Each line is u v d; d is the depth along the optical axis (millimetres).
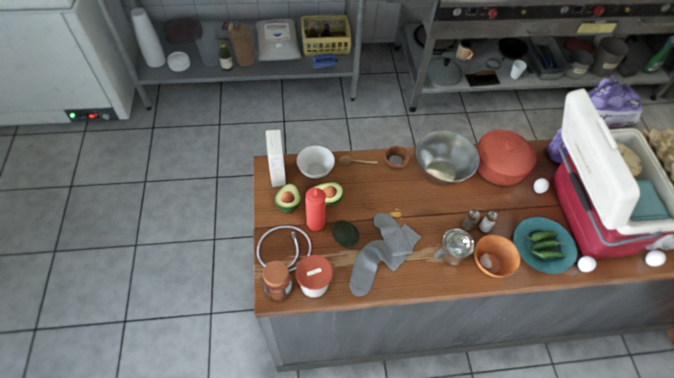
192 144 2681
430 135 1464
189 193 2497
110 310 2127
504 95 3052
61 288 2170
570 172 1313
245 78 2664
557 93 3091
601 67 2848
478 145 1466
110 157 2598
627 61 3009
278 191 1416
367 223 1372
